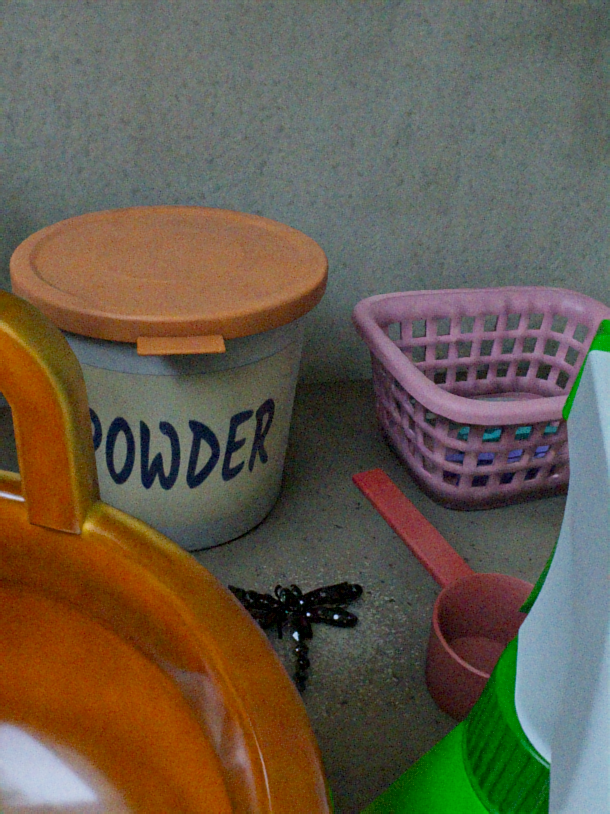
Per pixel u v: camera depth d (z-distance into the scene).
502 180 0.431
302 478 0.373
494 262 0.462
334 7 0.349
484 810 0.105
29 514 0.127
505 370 0.493
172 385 0.263
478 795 0.104
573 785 0.068
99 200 0.373
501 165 0.425
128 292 0.260
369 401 0.444
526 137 0.418
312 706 0.255
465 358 0.429
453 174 0.420
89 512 0.128
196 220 0.337
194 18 0.335
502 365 0.513
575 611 0.093
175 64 0.345
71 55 0.329
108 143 0.358
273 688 0.099
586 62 0.400
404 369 0.325
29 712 0.169
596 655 0.073
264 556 0.322
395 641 0.284
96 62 0.334
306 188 0.401
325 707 0.255
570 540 0.106
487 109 0.402
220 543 0.323
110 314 0.241
